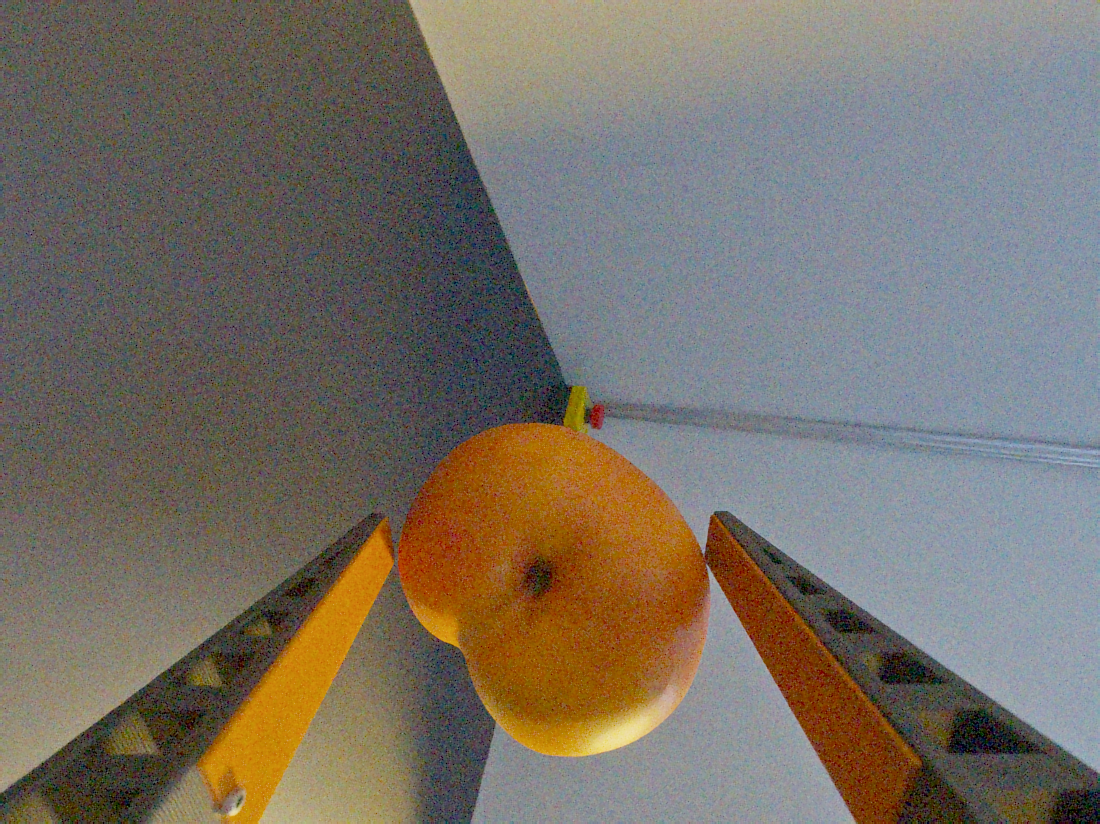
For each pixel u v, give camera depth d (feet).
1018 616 1.418
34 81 0.393
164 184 0.494
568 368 2.016
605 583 0.274
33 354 0.411
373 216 0.806
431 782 1.266
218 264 0.559
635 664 0.264
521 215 1.246
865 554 1.630
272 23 0.591
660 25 0.765
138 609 0.516
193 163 0.520
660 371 1.828
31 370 0.411
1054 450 1.570
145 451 0.505
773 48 0.753
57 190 0.414
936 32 0.683
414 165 0.900
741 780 1.426
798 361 1.525
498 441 0.331
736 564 0.294
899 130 0.815
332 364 0.752
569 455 0.317
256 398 0.627
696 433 2.077
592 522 0.291
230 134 0.555
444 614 0.293
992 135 0.785
